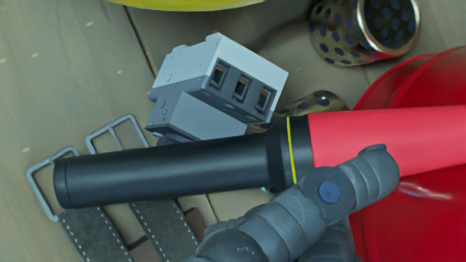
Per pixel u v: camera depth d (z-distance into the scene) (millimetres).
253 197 517
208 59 422
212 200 503
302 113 486
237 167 413
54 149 457
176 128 432
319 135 403
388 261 491
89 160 428
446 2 613
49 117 457
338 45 522
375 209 497
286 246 215
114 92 477
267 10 533
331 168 227
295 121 413
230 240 209
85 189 423
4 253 438
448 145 398
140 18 489
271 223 215
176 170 416
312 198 222
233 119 448
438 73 506
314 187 223
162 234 470
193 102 437
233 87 421
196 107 438
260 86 429
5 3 449
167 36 496
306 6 548
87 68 470
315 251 227
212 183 417
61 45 463
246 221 216
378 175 232
